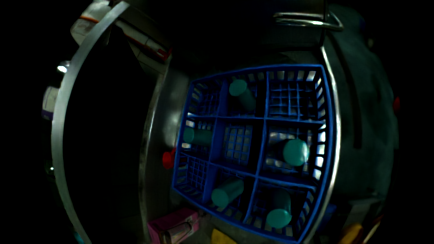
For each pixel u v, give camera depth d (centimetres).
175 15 22.7
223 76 34.5
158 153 47.4
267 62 35.6
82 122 17.8
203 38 34.8
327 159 15.4
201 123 45.9
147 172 42.1
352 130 60.6
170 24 26.6
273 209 17.5
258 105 34.1
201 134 35.0
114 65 24.7
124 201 31.4
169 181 53.7
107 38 14.5
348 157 60.1
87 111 19.2
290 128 28.8
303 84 27.4
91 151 21.3
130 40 25.0
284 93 31.0
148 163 42.6
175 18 24.0
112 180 28.2
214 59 48.1
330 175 18.2
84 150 18.6
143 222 37.7
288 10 15.4
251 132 33.9
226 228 32.8
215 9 21.0
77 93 11.5
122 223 27.1
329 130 16.0
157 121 45.7
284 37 26.6
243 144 34.6
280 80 29.9
